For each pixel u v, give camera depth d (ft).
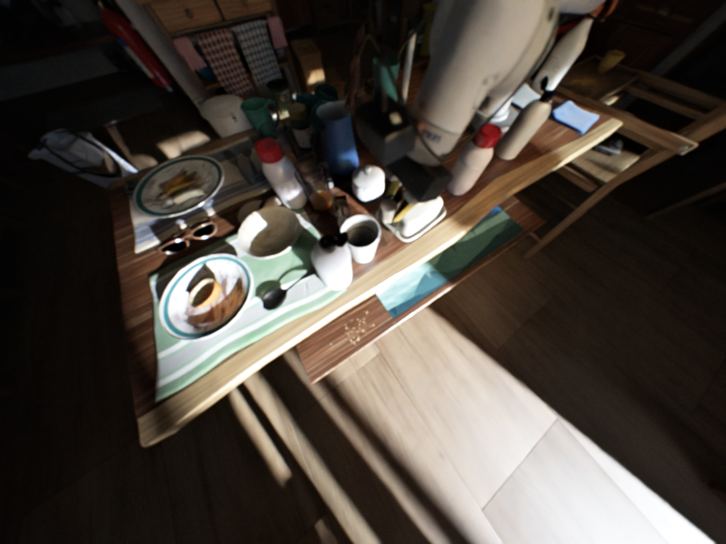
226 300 1.269
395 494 2.589
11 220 4.326
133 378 1.105
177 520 2.511
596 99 2.316
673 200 4.195
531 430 2.860
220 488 2.635
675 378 3.120
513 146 1.730
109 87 7.210
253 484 2.648
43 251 4.303
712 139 4.914
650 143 2.122
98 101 6.925
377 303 2.247
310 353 2.028
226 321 1.164
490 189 1.699
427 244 1.465
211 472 2.705
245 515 2.523
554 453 2.747
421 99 0.645
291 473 2.691
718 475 2.630
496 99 1.902
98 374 3.245
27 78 6.830
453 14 0.495
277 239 1.466
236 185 1.748
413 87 2.423
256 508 2.549
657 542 2.382
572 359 3.256
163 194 1.644
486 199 1.650
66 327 3.584
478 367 3.222
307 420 2.944
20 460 2.785
